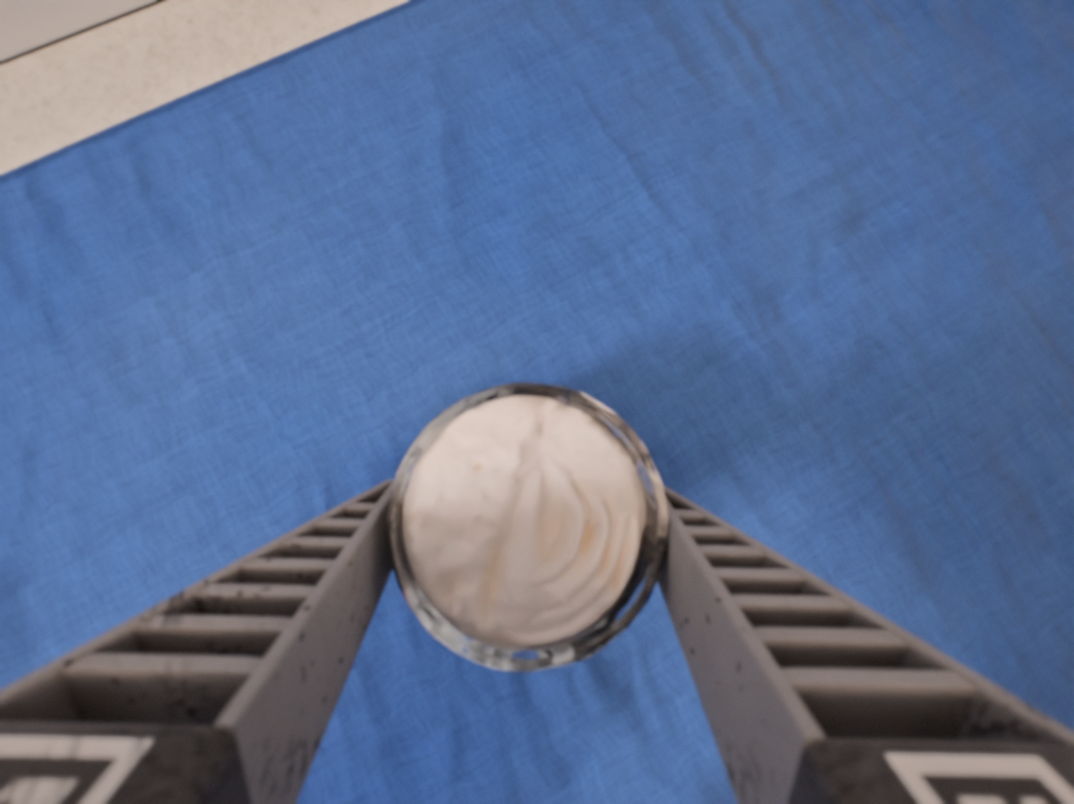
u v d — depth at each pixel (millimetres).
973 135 273
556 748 205
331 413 221
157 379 218
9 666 192
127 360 219
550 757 205
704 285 242
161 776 50
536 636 107
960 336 252
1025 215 267
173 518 209
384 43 255
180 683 65
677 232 246
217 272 228
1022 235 265
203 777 51
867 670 67
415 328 231
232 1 254
